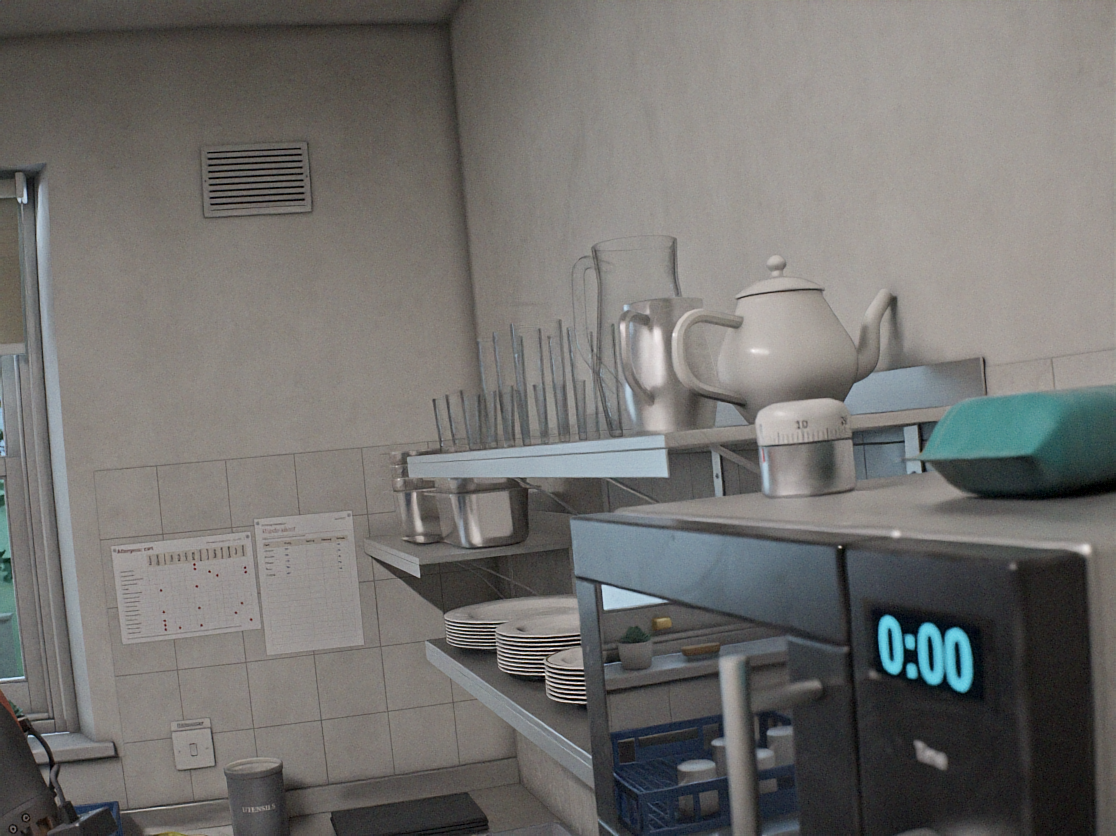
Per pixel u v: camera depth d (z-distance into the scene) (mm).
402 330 2703
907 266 1089
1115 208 818
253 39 2639
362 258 2685
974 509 541
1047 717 369
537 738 1337
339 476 2646
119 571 2503
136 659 2504
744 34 1354
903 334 1106
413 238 2720
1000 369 967
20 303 2555
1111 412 535
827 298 1237
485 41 2460
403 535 2592
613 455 1016
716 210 1476
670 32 1555
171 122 2581
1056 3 849
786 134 1286
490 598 2726
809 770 512
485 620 1779
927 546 432
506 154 2377
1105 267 836
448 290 2736
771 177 1329
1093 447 531
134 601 2509
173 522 2542
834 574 481
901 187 1085
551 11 2025
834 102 1182
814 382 999
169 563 2534
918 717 426
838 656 482
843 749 482
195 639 2542
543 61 2093
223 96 2615
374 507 2664
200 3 2461
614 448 1012
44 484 2583
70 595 2535
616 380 1878
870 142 1127
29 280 2593
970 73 965
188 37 2598
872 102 1115
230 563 2570
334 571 2631
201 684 2540
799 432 751
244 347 2604
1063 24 845
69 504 2484
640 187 1711
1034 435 534
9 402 2661
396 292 2703
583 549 800
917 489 720
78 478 2492
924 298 1068
